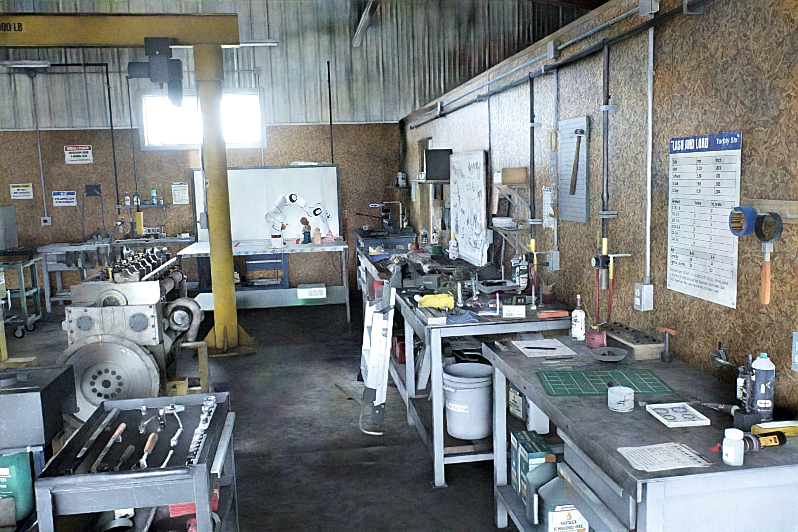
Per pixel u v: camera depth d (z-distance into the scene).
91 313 3.871
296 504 3.581
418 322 3.766
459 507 3.494
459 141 6.437
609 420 2.166
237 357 6.574
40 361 6.660
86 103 9.456
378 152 10.136
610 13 3.279
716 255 2.531
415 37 10.024
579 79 3.672
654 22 2.764
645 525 1.799
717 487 1.818
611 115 3.323
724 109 2.447
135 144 9.618
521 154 4.682
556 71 3.965
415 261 5.795
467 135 6.124
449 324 3.607
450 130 6.787
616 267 3.352
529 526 2.860
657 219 2.945
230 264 6.765
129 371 3.906
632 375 2.613
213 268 6.732
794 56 2.093
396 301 4.726
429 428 4.050
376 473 3.923
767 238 2.256
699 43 2.576
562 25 10.309
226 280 6.744
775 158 2.199
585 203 3.631
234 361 6.433
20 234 9.543
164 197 9.766
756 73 2.268
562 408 2.288
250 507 3.565
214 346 6.902
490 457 3.761
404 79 10.077
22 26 6.276
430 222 8.778
